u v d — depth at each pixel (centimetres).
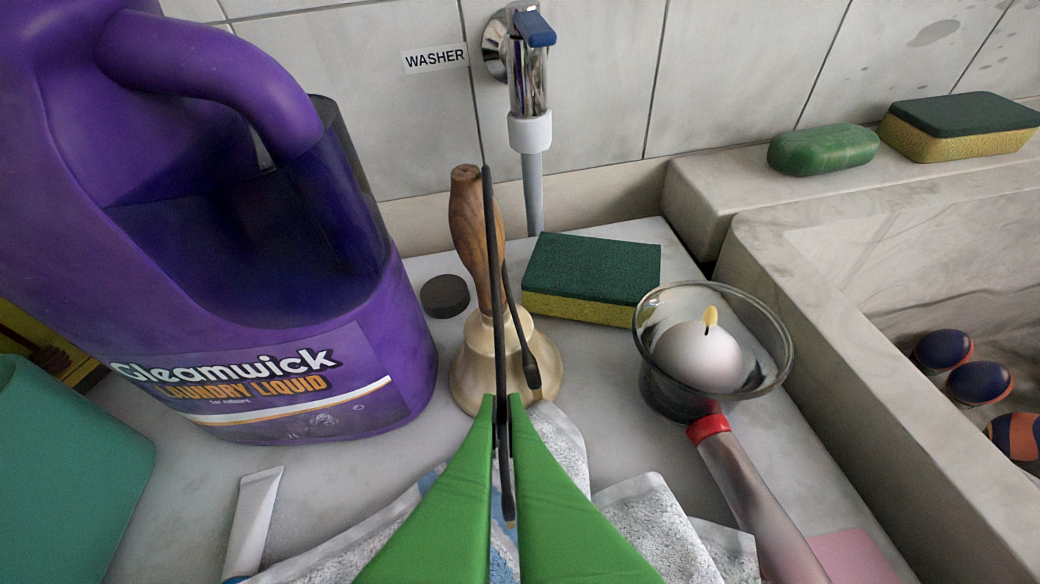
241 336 17.3
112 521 22.4
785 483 22.1
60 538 19.8
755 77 35.5
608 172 41.0
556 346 29.7
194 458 26.1
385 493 23.6
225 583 19.8
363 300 18.5
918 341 47.4
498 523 19.4
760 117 38.4
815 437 23.7
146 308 15.7
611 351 29.0
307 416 22.7
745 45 33.4
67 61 11.5
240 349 17.9
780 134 36.9
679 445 24.0
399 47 29.6
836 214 32.5
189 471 25.5
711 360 21.9
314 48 28.9
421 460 24.7
